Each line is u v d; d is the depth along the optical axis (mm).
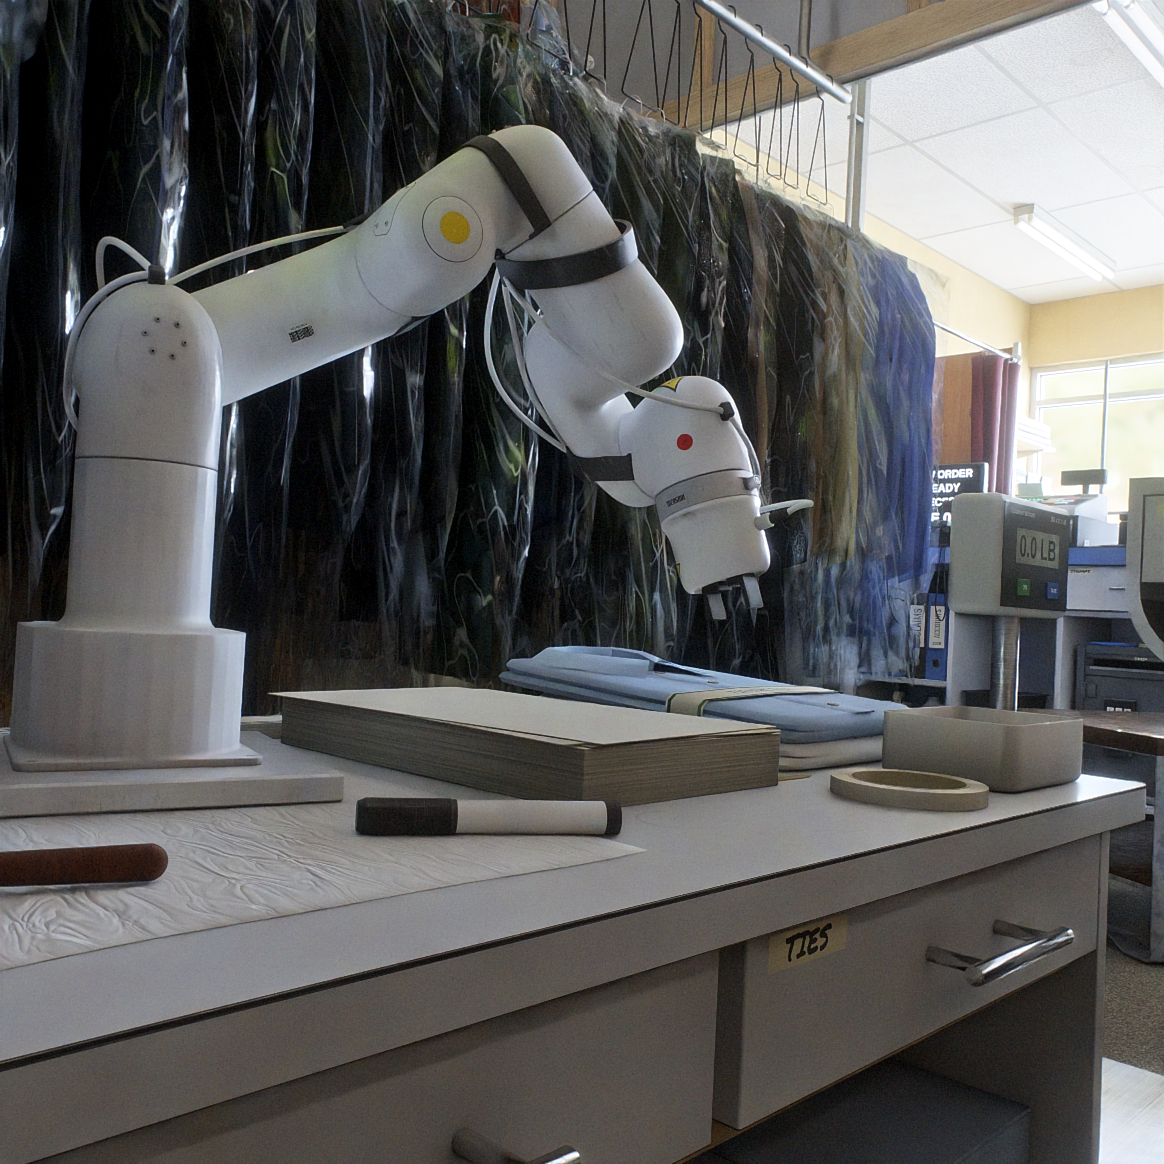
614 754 657
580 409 845
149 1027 302
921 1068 970
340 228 832
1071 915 846
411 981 365
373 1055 355
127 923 387
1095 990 888
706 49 2898
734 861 534
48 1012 307
